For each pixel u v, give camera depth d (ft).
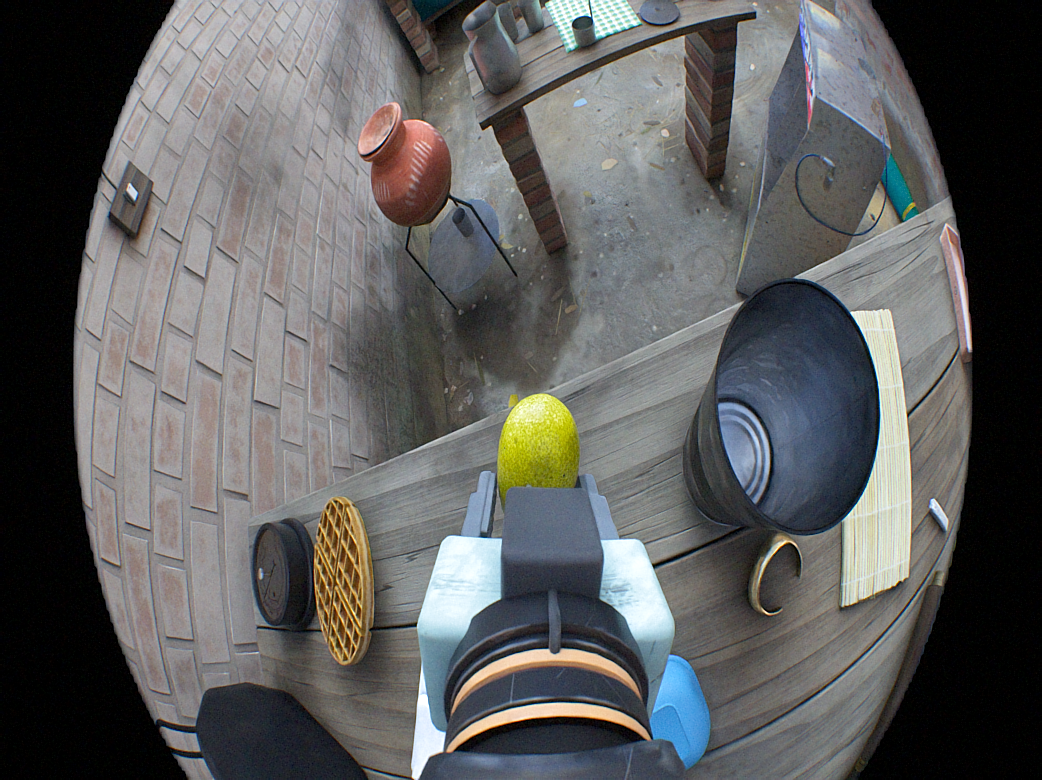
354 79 4.744
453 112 7.021
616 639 0.297
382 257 4.640
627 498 1.138
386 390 4.054
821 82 1.628
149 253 1.430
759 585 0.861
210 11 1.710
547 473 0.636
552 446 0.634
